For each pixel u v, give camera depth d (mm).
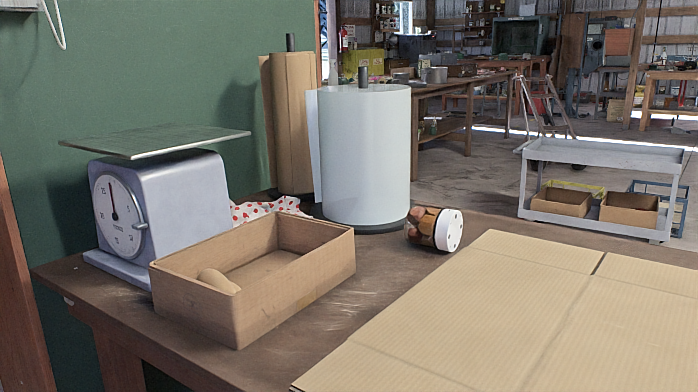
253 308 727
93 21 1085
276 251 1042
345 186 1137
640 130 6863
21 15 976
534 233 1109
